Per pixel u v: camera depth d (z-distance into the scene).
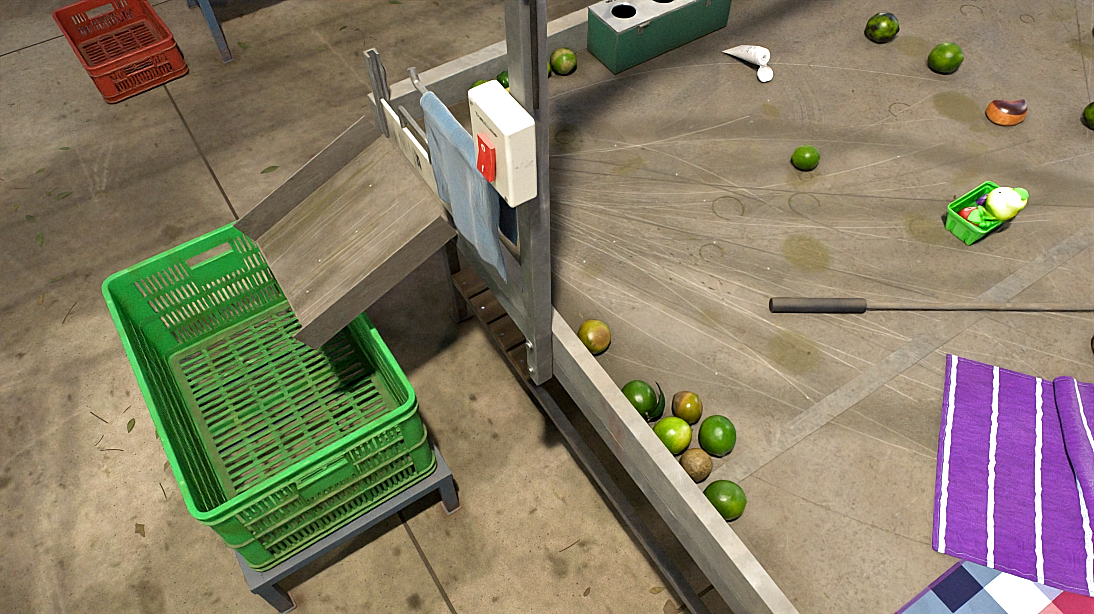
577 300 1.246
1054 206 1.350
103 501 1.804
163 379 1.603
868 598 0.970
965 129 1.467
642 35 1.535
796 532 1.020
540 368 1.189
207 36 2.846
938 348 1.184
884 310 1.226
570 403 1.937
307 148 2.490
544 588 1.675
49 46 2.824
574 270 1.282
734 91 1.541
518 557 1.715
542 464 1.843
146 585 1.690
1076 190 1.372
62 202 2.365
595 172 1.414
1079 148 1.433
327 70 2.721
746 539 1.016
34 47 2.821
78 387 1.984
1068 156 1.421
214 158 2.469
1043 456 1.074
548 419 1.912
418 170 1.409
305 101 2.625
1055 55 1.593
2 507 1.799
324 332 1.326
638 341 1.199
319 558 1.719
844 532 1.020
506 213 1.044
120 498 1.807
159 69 2.637
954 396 1.131
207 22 2.626
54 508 1.795
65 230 2.298
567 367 1.146
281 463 1.853
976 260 1.283
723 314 1.226
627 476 1.822
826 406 1.127
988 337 1.194
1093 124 1.443
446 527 1.756
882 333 1.201
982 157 1.423
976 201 1.309
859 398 1.134
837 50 1.612
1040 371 1.158
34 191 2.394
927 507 1.038
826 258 1.289
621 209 1.360
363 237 1.403
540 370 1.194
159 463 1.858
